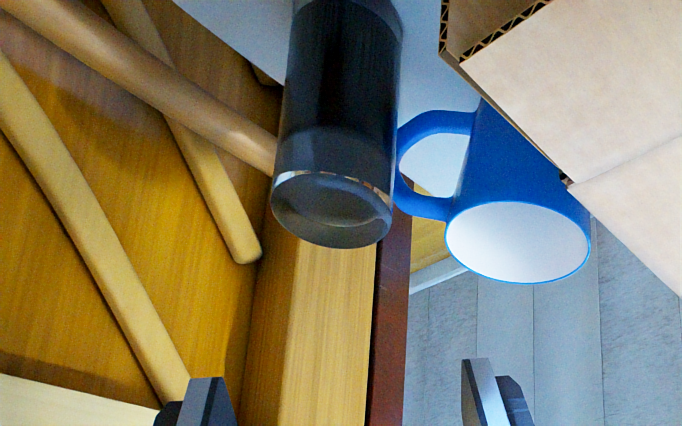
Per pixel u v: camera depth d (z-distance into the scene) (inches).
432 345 75.73
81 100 16.19
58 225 15.18
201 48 19.14
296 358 17.12
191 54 18.84
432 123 15.95
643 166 9.64
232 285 18.49
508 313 69.05
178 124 17.44
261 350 17.78
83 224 14.96
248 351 18.23
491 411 5.75
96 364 15.24
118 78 15.44
